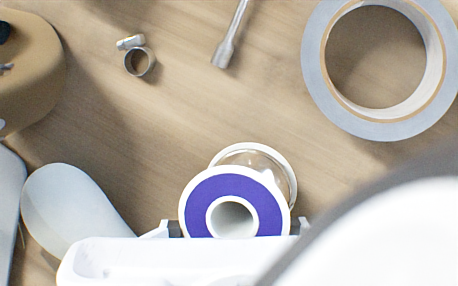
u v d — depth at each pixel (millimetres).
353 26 292
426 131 298
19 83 270
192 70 325
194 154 341
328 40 298
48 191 306
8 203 377
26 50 277
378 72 296
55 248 308
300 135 320
